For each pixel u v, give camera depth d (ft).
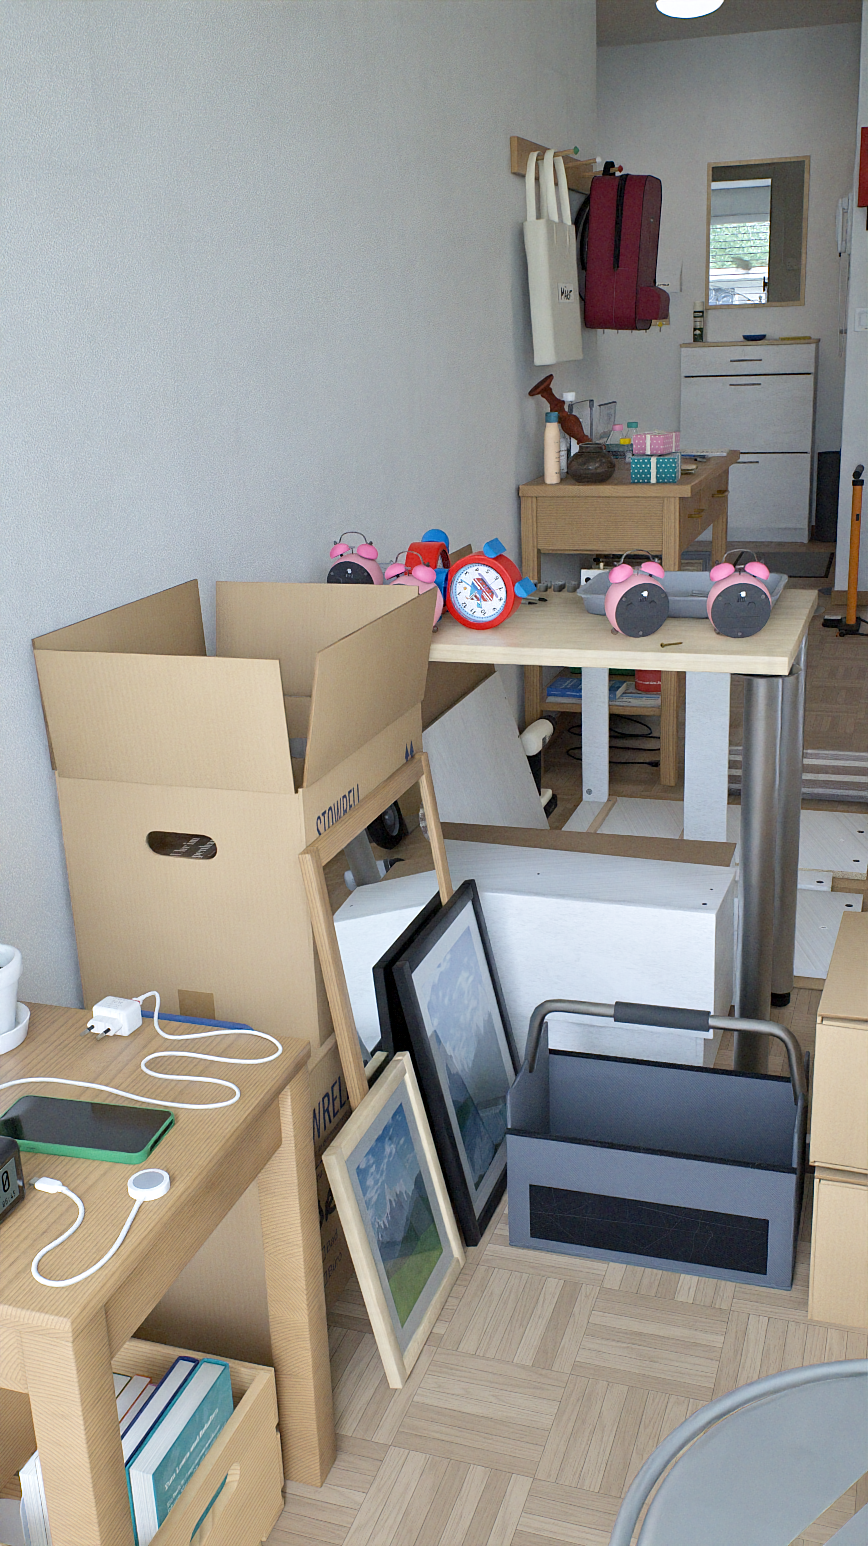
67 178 5.486
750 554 22.866
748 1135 6.357
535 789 10.884
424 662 6.243
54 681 5.327
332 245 7.886
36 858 5.579
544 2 11.557
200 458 6.622
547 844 7.969
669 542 11.298
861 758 11.196
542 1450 4.978
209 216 6.556
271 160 7.116
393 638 5.753
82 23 5.514
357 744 5.630
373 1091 5.473
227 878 5.413
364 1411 5.188
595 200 12.469
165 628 6.284
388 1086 5.536
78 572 5.729
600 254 12.596
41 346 5.396
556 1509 4.729
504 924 7.044
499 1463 4.929
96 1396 3.402
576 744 13.165
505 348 11.141
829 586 20.117
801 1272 5.843
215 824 5.356
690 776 9.969
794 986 8.282
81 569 5.748
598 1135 6.593
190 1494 4.134
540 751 11.131
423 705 9.377
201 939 5.538
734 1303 5.677
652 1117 6.478
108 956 5.711
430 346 9.503
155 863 5.499
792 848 7.765
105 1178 3.786
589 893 7.200
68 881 5.803
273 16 7.036
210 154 6.528
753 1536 2.762
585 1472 4.876
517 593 6.703
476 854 7.749
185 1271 5.246
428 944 6.036
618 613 6.450
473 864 7.622
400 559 9.221
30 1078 4.288
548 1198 5.936
